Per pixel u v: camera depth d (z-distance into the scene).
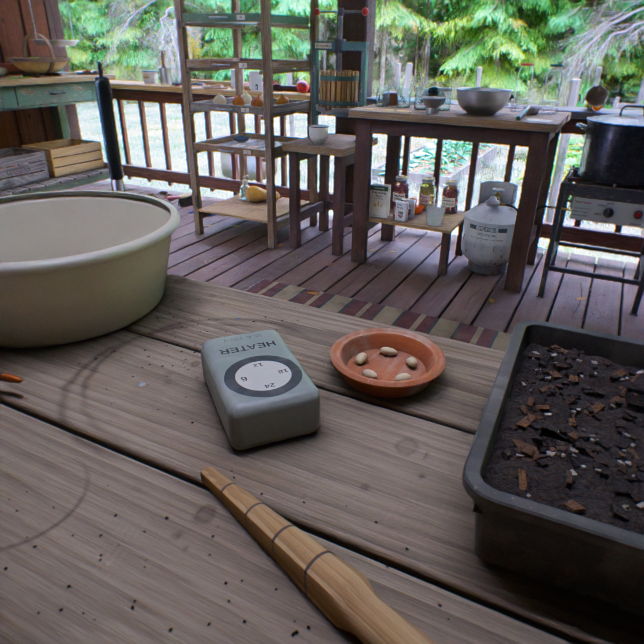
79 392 0.414
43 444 0.361
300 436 0.372
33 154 3.753
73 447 0.359
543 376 0.368
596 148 2.425
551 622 0.256
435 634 0.249
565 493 0.265
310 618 0.255
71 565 0.279
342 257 3.169
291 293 2.688
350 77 2.977
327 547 0.291
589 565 0.250
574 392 0.350
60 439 0.366
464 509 0.316
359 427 0.382
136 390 0.418
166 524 0.303
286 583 0.271
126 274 0.472
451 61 19.271
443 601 0.264
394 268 3.029
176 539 0.294
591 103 2.953
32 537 0.294
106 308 0.474
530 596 0.267
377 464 0.349
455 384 0.431
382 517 0.310
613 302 2.669
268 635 0.247
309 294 2.680
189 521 0.305
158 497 0.321
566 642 0.247
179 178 4.322
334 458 0.353
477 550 0.279
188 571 0.276
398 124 2.694
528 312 2.553
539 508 0.243
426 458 0.354
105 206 0.617
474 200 7.893
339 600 0.242
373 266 3.051
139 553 0.286
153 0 19.145
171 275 0.622
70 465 0.344
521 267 2.692
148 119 14.502
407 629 0.229
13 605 0.258
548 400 0.344
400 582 0.273
